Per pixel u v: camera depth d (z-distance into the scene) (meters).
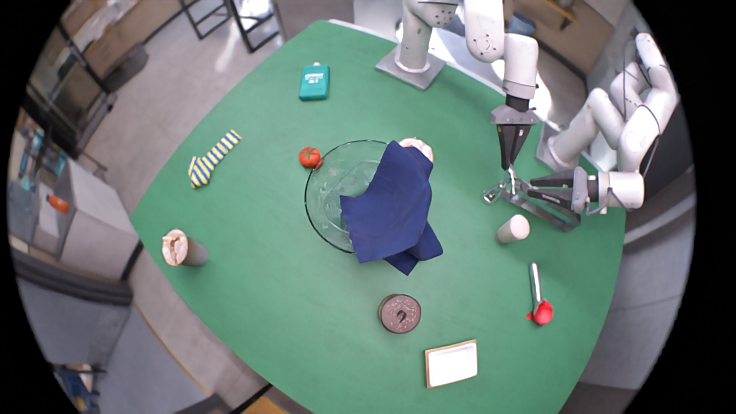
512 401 0.430
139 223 0.665
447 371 0.475
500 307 0.537
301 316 0.562
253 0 2.525
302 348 0.534
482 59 0.375
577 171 0.412
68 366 0.572
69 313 0.627
